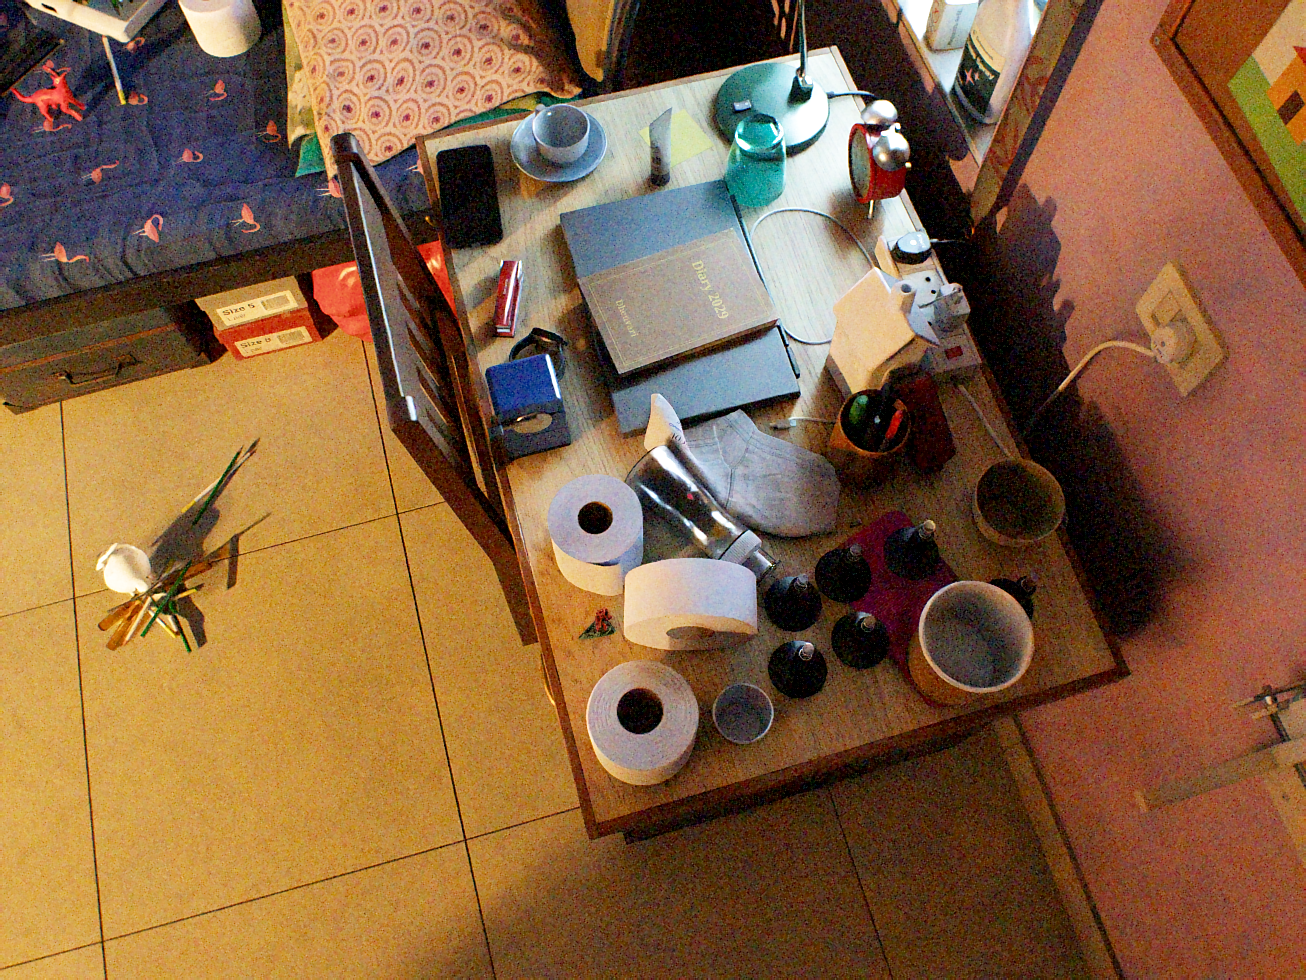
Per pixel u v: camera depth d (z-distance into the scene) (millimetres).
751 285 1303
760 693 1086
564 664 1156
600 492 1128
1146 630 1257
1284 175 838
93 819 1743
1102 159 1102
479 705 1819
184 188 1679
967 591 1088
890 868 1712
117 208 1664
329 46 1622
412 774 1773
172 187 1680
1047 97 1172
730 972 1652
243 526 1950
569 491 1128
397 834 1735
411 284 1431
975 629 1159
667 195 1379
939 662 1145
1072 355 1265
